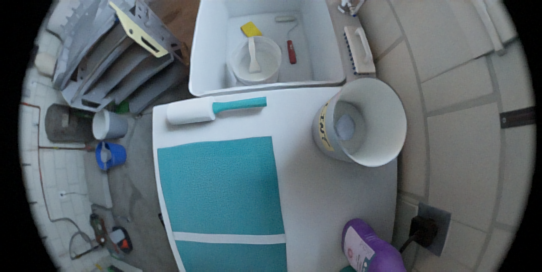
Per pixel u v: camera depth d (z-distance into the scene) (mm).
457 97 192
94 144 1314
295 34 800
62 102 851
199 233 354
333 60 526
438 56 220
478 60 121
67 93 446
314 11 617
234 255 350
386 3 331
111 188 1277
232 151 367
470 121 165
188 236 353
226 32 794
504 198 68
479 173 139
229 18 806
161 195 364
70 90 473
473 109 155
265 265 348
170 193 360
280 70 786
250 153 367
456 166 201
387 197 362
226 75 784
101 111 1037
